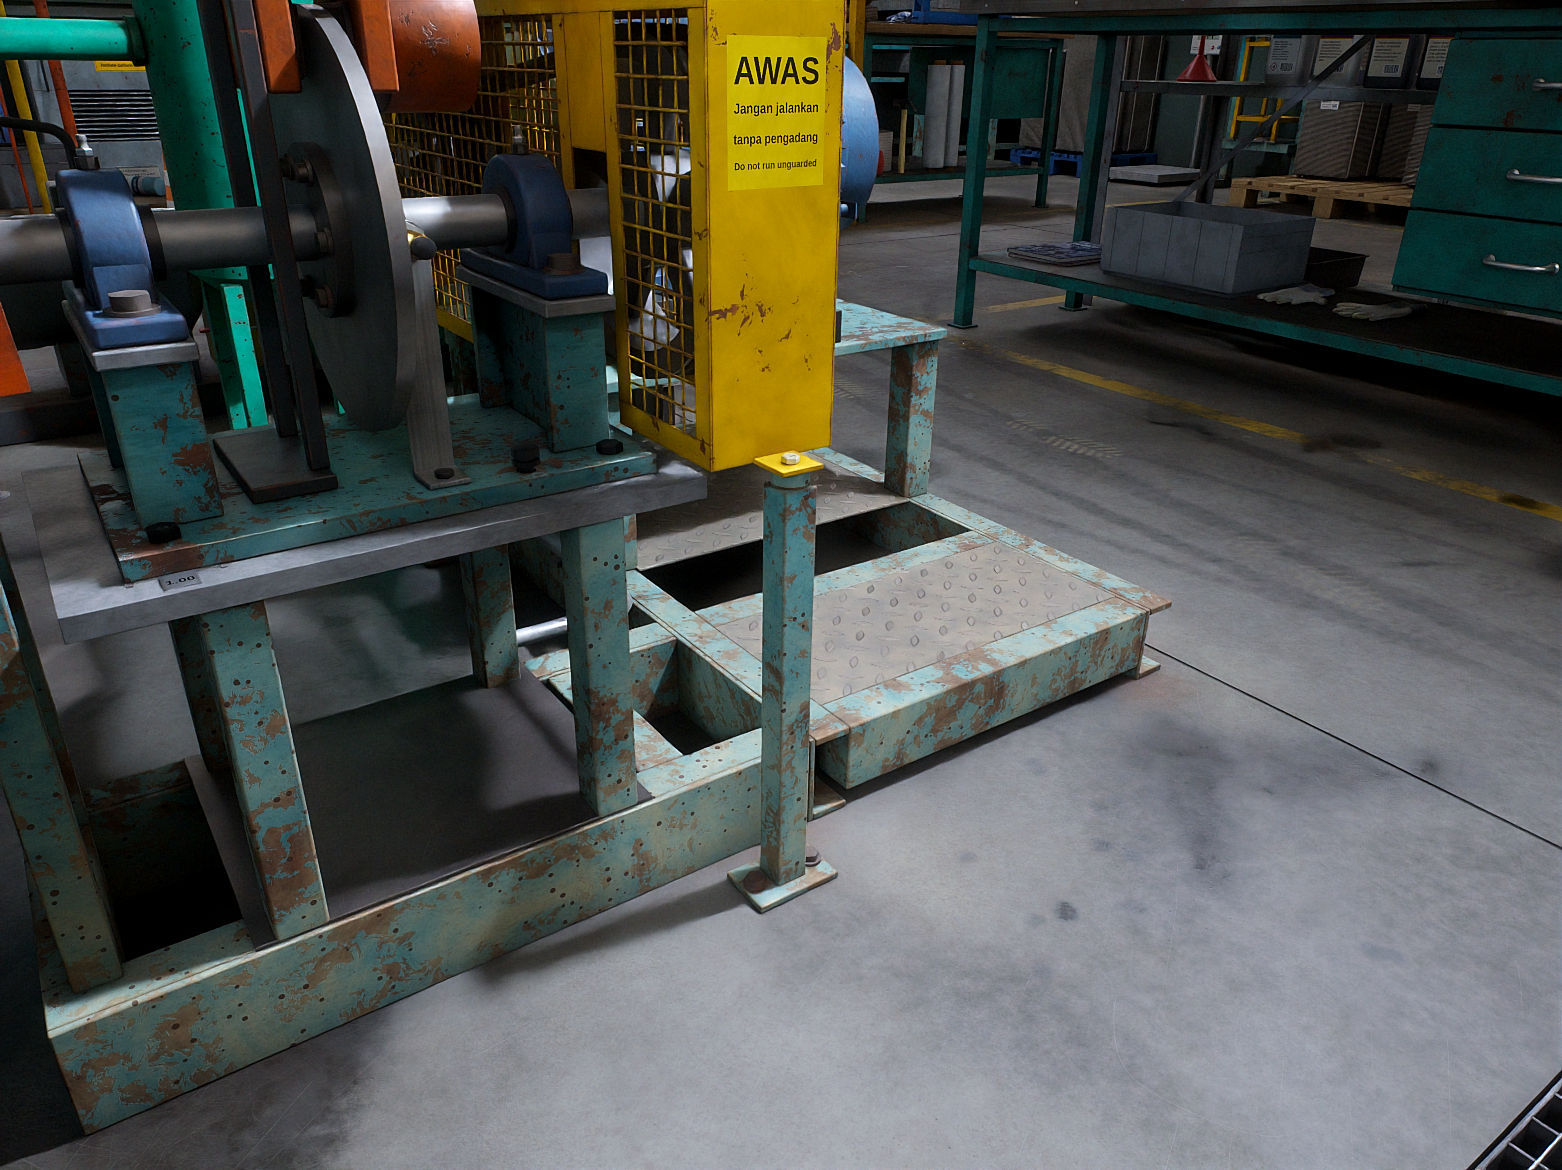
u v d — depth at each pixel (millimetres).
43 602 1569
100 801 997
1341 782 1223
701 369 848
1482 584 1697
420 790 1012
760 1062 872
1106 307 3555
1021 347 3045
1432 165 2121
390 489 827
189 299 2298
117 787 1016
